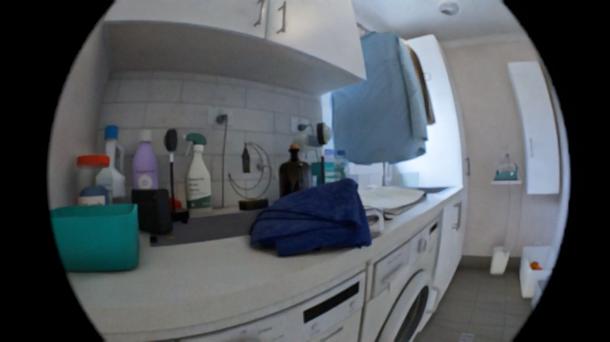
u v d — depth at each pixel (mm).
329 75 904
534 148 963
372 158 1058
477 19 1016
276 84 986
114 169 440
